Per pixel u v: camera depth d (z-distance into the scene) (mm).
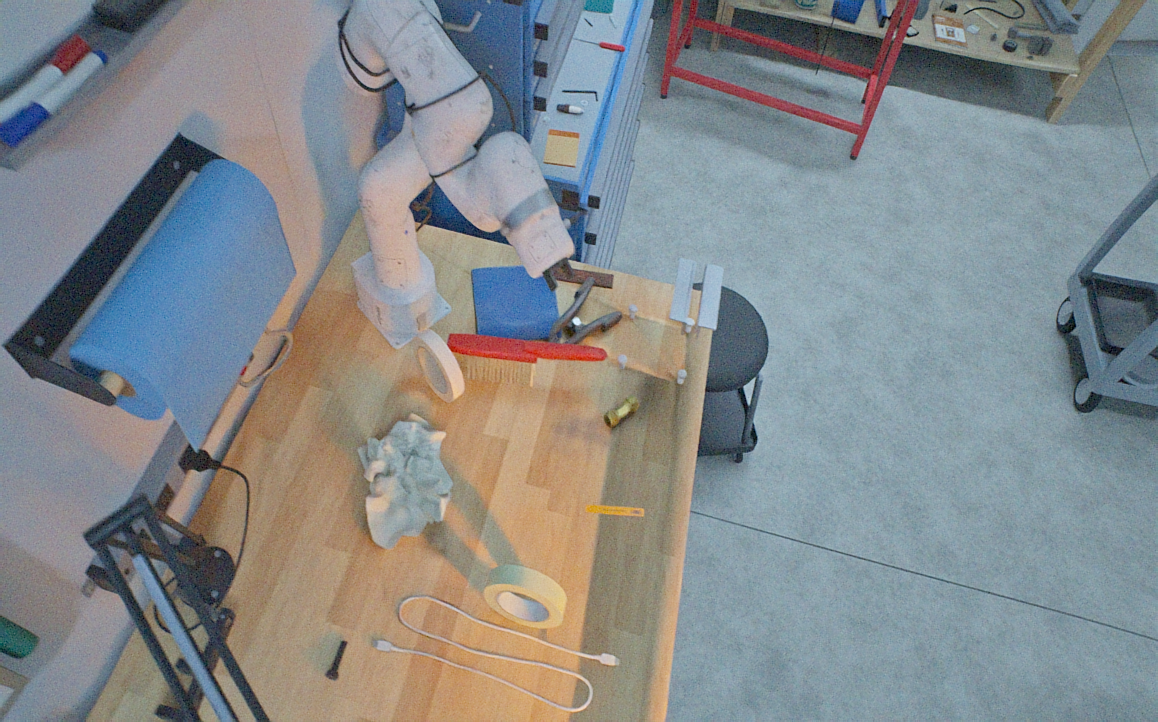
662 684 976
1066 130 3286
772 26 3615
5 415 736
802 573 2057
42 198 730
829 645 1951
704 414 2235
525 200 883
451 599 1021
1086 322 2375
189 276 803
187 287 798
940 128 3240
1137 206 2263
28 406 759
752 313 2033
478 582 1037
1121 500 2247
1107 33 3035
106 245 821
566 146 1488
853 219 2874
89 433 851
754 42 3310
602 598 1034
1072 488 2260
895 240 2823
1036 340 2586
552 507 1107
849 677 1908
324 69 1241
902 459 2282
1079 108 3381
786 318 2573
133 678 940
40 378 758
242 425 1154
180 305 788
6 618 745
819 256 2751
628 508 1112
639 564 1065
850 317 2592
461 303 1318
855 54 3524
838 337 2539
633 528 1096
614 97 1658
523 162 887
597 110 1566
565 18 1439
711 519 2131
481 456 1148
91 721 910
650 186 2914
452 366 1122
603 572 1055
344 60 898
